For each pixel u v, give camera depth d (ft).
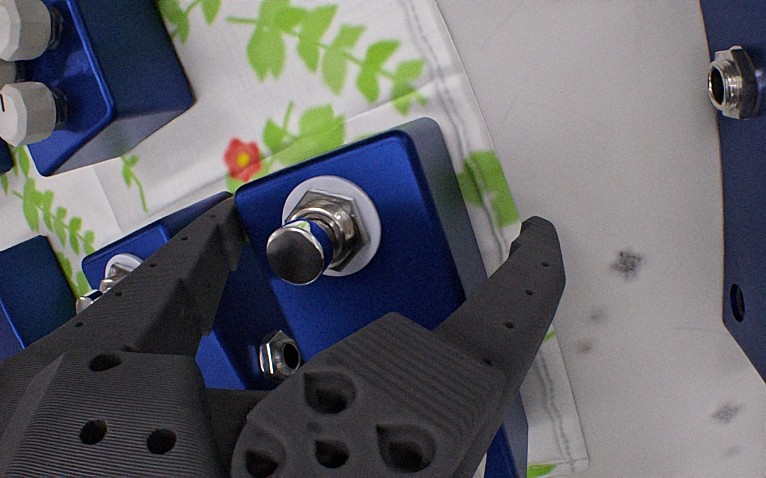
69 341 0.213
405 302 0.312
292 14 0.373
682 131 0.320
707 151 0.318
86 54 0.316
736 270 0.312
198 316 0.293
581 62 0.326
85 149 0.367
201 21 0.398
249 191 0.317
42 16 0.287
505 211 0.384
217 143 0.439
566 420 0.439
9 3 0.263
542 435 0.454
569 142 0.351
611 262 0.374
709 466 0.413
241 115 0.421
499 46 0.340
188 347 0.280
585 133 0.345
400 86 0.372
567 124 0.347
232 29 0.393
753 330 0.287
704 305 0.361
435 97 0.367
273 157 0.428
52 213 0.553
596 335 0.401
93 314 0.237
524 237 0.308
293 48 0.384
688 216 0.341
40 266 0.550
